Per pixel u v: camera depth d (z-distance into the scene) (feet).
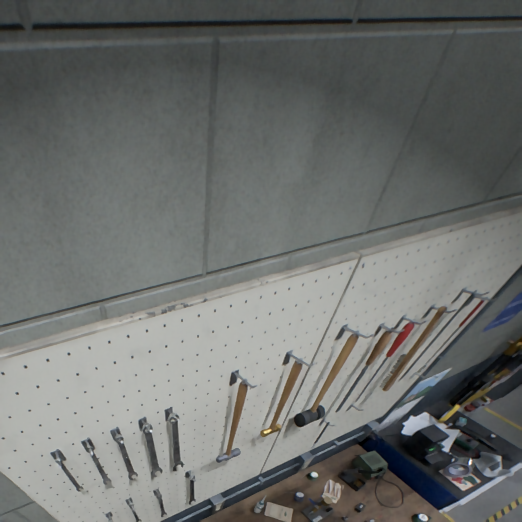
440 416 5.407
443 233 1.890
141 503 3.027
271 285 1.573
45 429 1.635
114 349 1.435
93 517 2.769
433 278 2.247
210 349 1.739
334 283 1.786
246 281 1.543
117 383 1.614
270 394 2.489
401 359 2.983
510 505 7.807
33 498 2.091
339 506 4.746
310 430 3.658
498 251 2.376
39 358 1.295
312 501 4.574
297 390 2.659
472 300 2.862
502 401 10.177
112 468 2.259
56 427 1.661
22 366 1.287
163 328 1.471
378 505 4.727
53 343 1.272
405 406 5.076
